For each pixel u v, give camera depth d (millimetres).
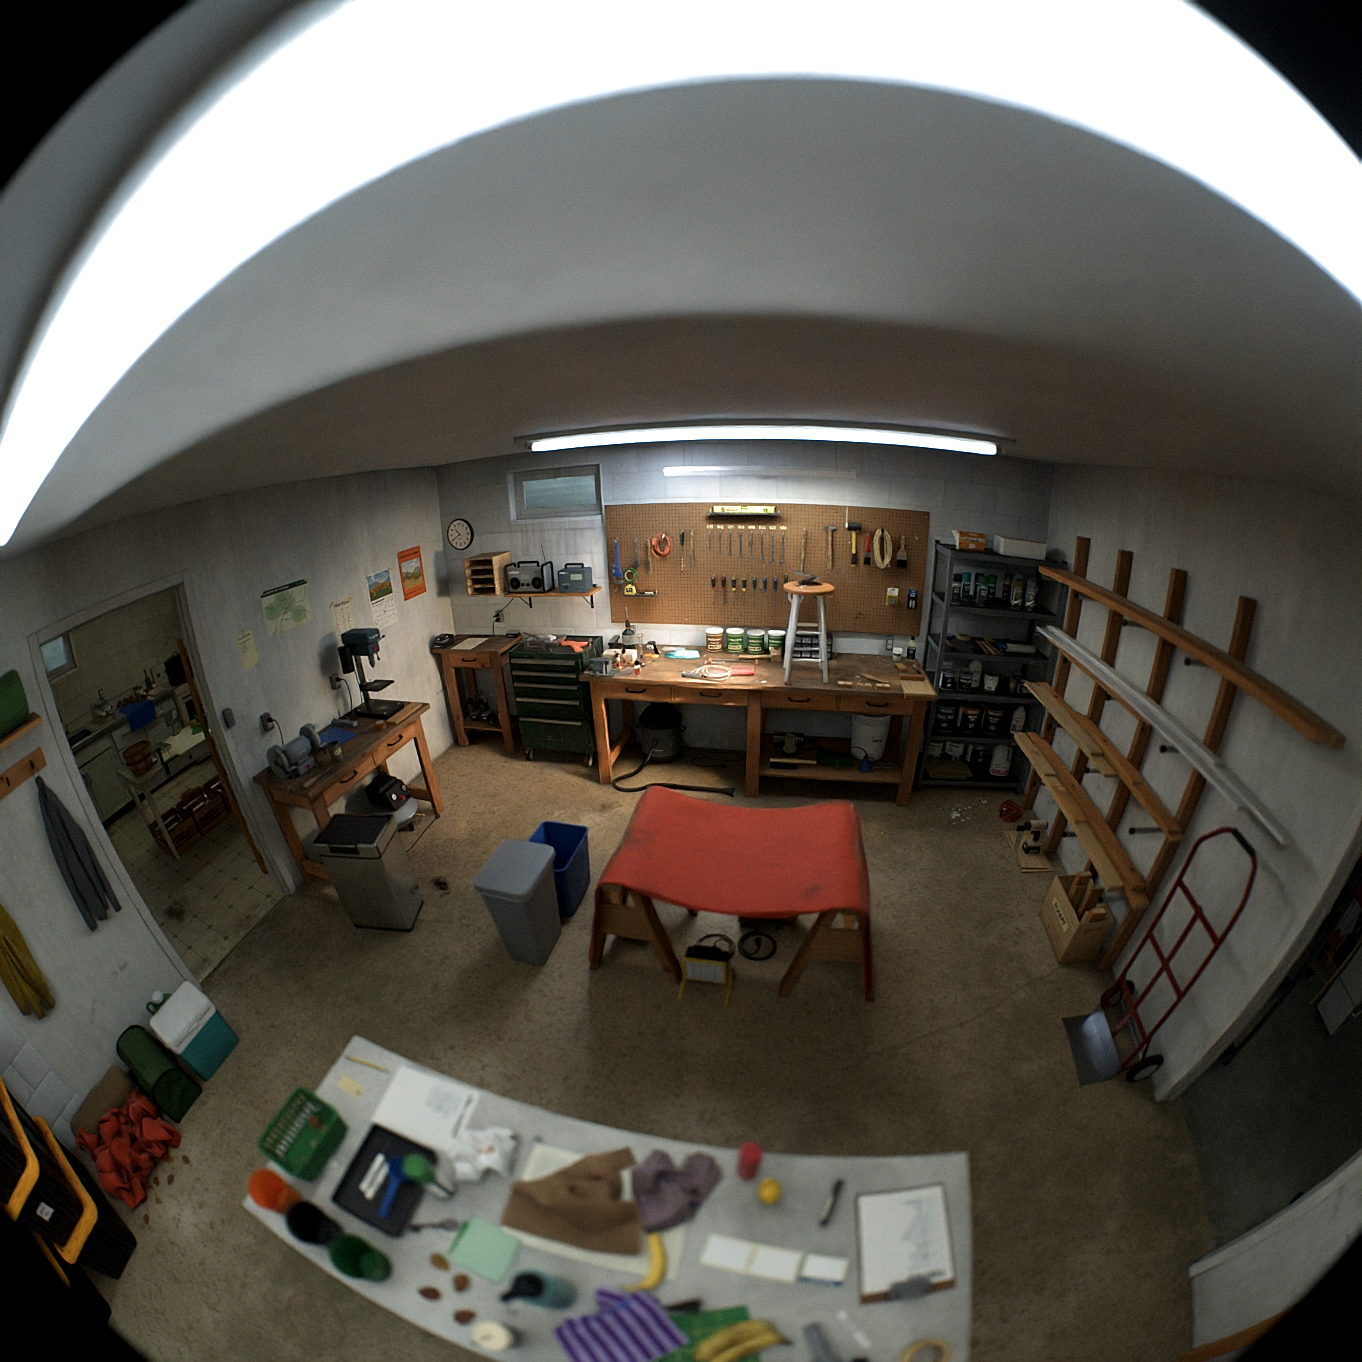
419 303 520
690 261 505
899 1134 1532
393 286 442
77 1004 963
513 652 4022
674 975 2331
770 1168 975
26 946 747
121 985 1295
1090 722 2541
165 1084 1088
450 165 236
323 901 2700
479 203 308
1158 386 642
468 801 3818
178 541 1818
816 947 2073
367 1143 912
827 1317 567
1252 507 1195
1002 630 3664
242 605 2334
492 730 4494
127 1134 748
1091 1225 872
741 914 1986
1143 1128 1165
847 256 464
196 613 2003
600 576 4135
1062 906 2269
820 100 187
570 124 214
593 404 1699
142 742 2630
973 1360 521
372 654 3075
